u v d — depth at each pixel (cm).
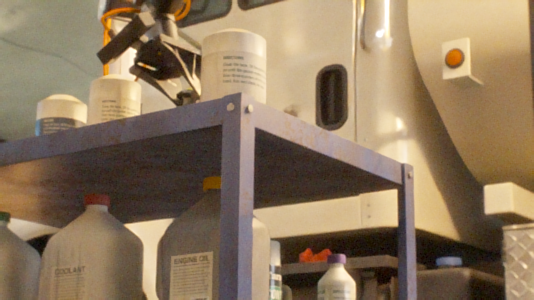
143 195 215.2
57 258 189.9
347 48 397.8
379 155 197.0
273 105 411.8
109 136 177.9
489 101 363.3
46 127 194.9
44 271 192.7
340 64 396.9
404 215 201.3
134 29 178.7
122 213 233.8
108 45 182.5
